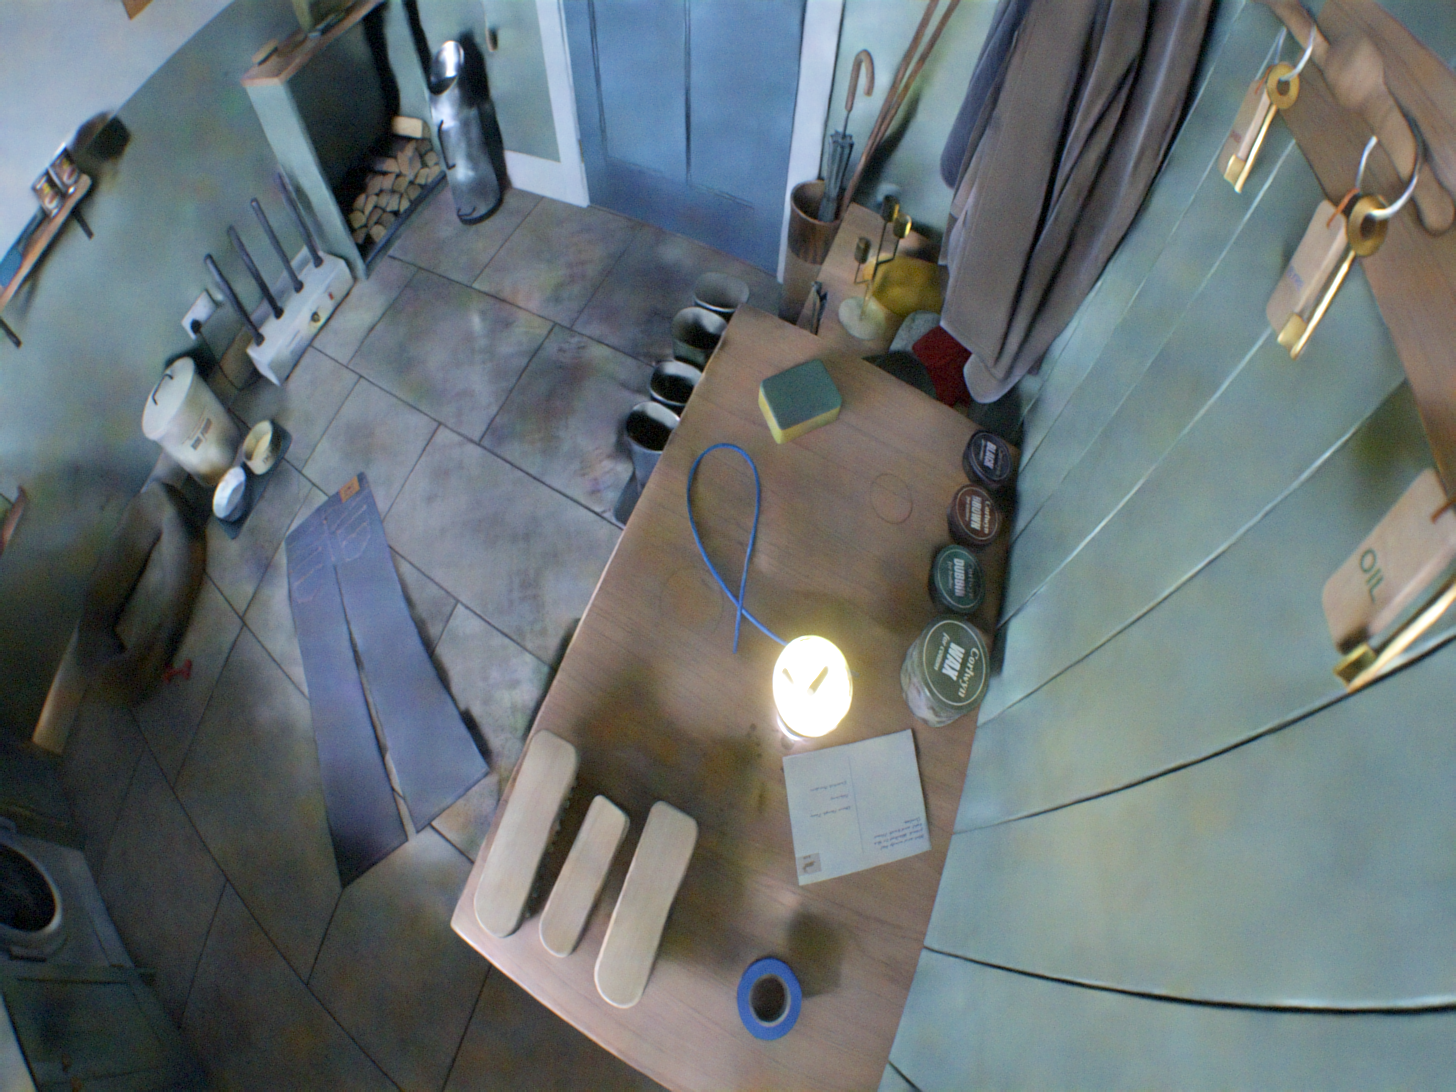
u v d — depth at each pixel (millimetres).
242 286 1570
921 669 518
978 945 375
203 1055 887
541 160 1967
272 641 1352
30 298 723
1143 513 338
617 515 1553
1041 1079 235
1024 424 707
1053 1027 247
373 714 1309
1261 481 211
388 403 1677
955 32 1069
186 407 1295
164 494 1279
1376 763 107
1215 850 181
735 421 682
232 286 1524
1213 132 300
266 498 1525
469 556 1491
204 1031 914
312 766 1238
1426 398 95
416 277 1908
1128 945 217
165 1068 714
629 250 1968
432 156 2009
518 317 1827
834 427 687
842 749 543
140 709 1210
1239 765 183
